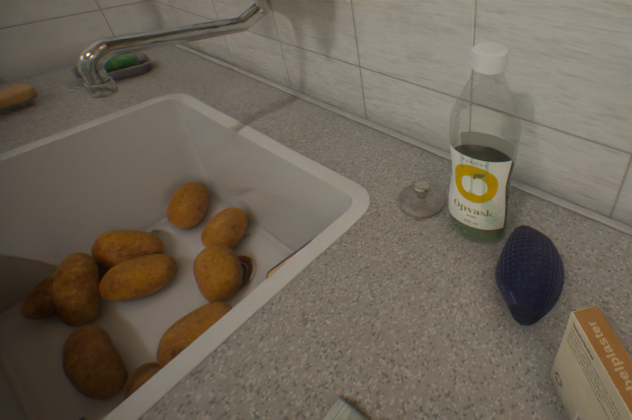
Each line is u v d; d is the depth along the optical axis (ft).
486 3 1.336
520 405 0.942
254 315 1.136
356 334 1.090
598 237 1.391
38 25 2.481
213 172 2.431
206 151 2.338
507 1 1.288
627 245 1.360
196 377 0.995
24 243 1.900
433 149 1.826
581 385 0.831
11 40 2.402
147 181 2.290
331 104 2.193
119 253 1.977
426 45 1.582
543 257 1.122
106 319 1.884
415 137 1.904
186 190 2.368
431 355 1.042
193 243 2.275
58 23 2.555
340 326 1.109
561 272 1.131
